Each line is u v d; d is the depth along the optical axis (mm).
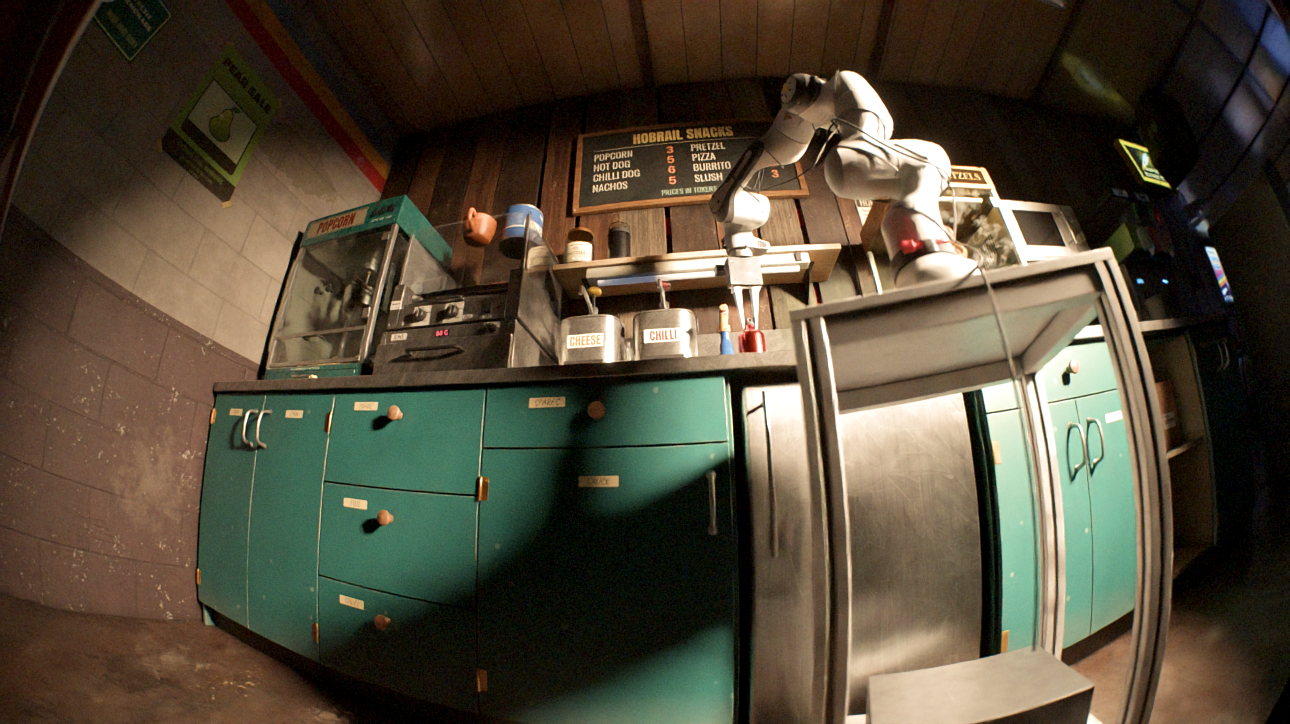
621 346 1414
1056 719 240
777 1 1757
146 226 927
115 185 763
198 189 1148
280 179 1594
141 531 817
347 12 1657
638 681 767
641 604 829
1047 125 1840
